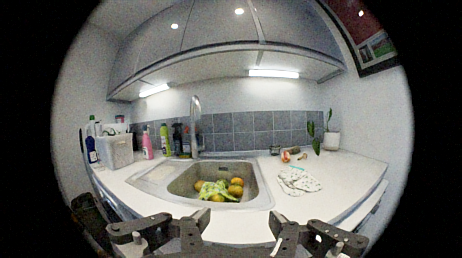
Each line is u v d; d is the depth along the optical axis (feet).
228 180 1.911
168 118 2.611
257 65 1.842
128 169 1.180
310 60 1.332
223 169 1.956
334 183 0.671
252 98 2.415
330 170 0.943
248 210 0.670
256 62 1.726
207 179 1.949
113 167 0.965
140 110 2.734
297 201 0.657
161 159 1.934
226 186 1.666
